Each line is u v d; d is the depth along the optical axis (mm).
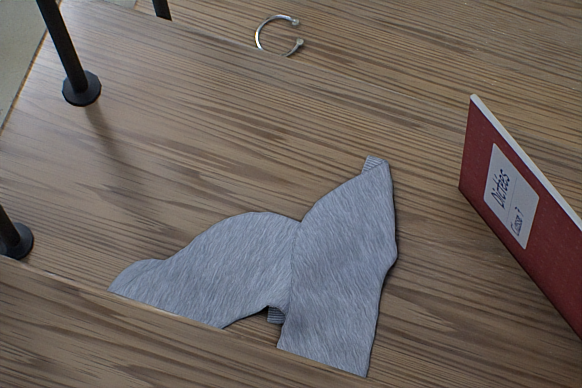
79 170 1275
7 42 2345
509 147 1092
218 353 1030
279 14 1527
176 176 1272
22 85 1302
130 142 1282
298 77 1300
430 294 1235
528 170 1086
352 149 1278
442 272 1241
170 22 1320
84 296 1044
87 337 1035
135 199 1266
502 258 1244
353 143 1280
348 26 1521
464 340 1222
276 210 1261
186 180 1270
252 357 1029
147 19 1320
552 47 1511
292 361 1028
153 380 1024
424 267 1243
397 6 1528
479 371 1214
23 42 2344
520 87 1497
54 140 1284
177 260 1244
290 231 1250
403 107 1290
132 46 1312
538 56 1508
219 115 1289
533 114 1488
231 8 1530
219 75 1302
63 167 1276
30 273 1050
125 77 1302
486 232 1252
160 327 1037
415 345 1221
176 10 1530
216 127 1286
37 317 1040
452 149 1277
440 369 1215
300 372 1025
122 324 1038
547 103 1491
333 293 1232
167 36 1315
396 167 1272
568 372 1212
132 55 1309
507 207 1179
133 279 1234
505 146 1098
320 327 1219
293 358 1029
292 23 1516
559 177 1267
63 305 1043
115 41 1314
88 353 1031
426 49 1512
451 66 1506
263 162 1275
